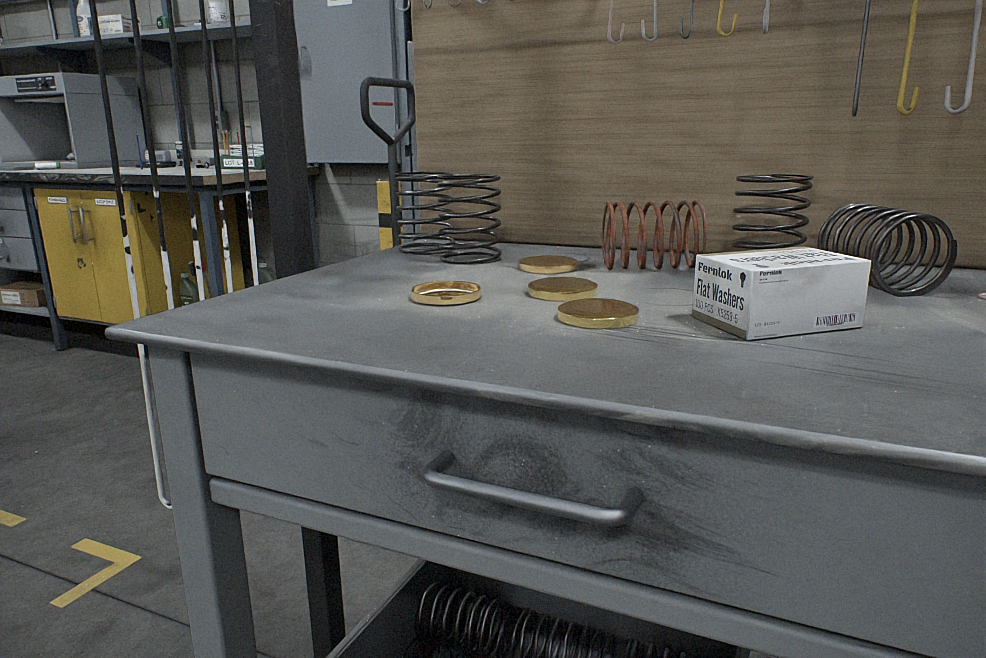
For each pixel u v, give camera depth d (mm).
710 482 438
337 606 985
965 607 393
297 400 571
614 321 575
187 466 644
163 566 1795
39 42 3686
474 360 506
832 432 378
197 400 623
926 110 768
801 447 382
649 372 475
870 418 395
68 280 3441
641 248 856
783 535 427
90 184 3201
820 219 840
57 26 4060
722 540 445
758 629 452
